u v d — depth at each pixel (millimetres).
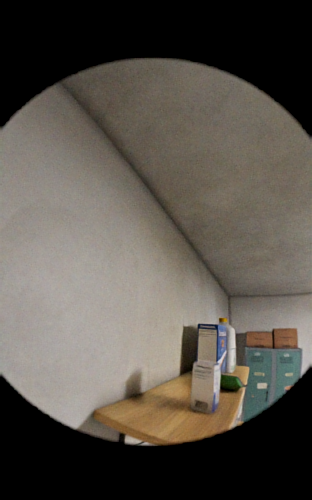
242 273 1410
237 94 330
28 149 277
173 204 724
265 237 867
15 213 254
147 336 535
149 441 241
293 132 375
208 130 427
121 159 527
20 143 263
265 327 1905
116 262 453
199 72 300
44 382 251
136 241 546
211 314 1320
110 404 363
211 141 454
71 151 362
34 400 225
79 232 363
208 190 629
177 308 763
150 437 245
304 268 1172
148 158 533
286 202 618
